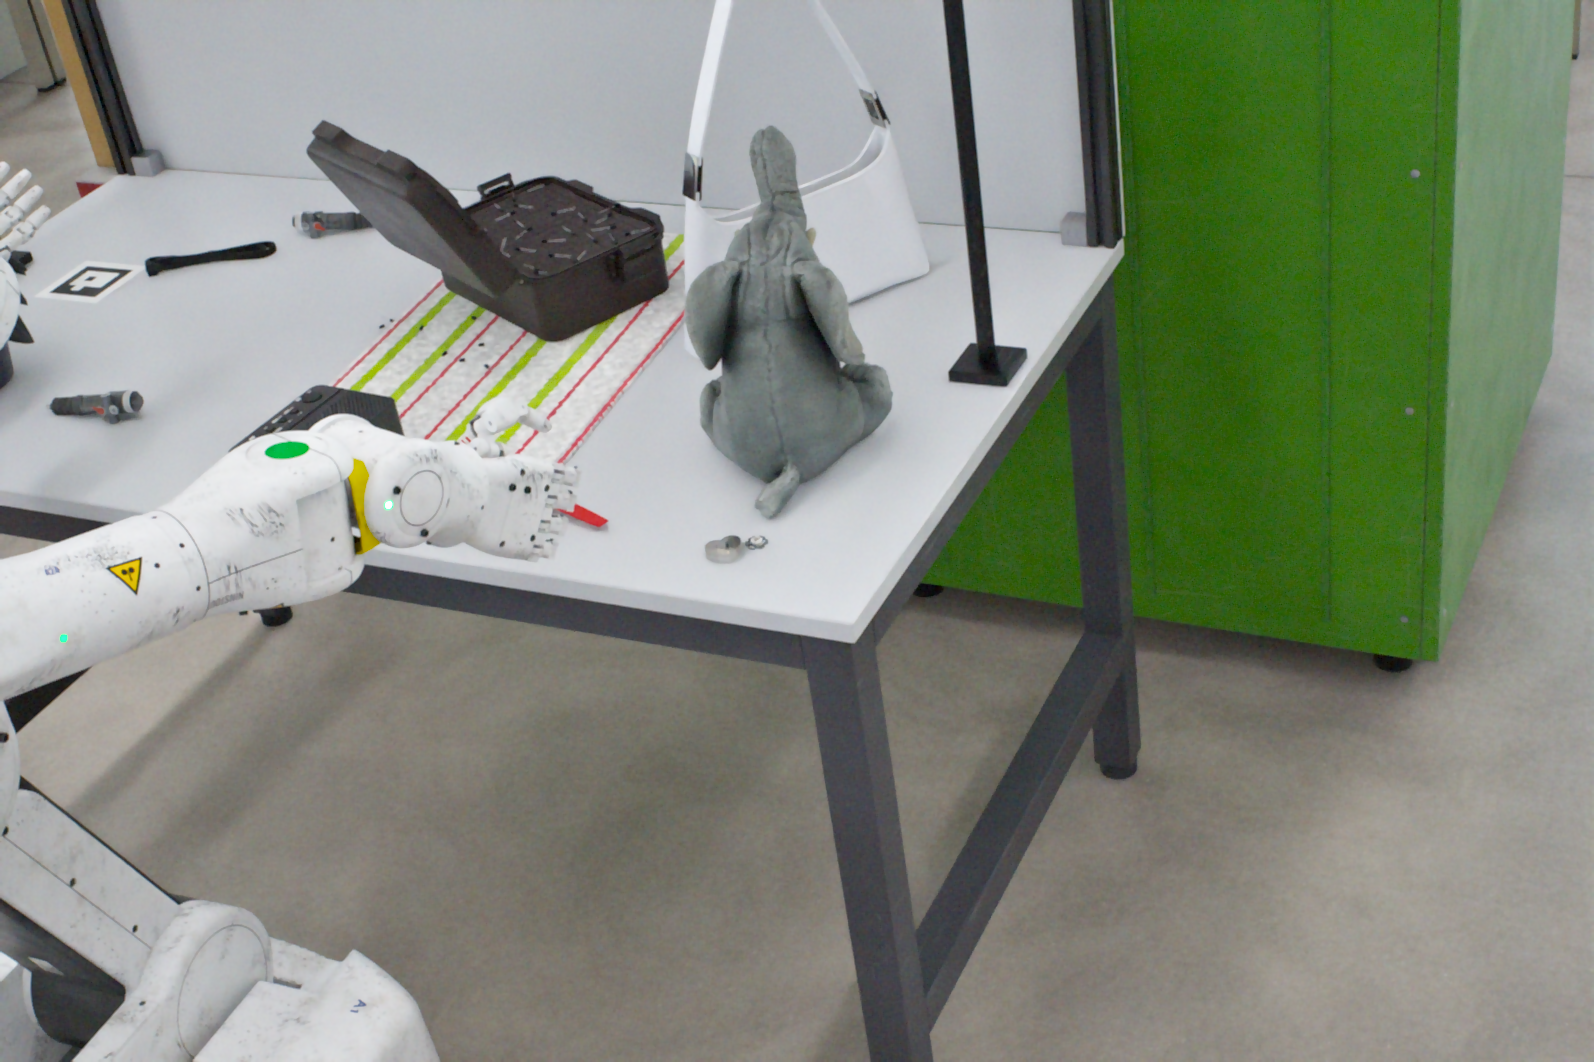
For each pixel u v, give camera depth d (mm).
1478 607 2842
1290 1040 2263
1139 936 2419
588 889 2608
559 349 2239
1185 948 2394
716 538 1901
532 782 2798
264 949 2016
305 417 2090
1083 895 2486
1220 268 2490
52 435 2237
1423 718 2669
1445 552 2593
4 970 1951
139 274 2557
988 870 2215
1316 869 2471
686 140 2463
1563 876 2410
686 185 2110
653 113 2461
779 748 2789
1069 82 2221
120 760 2959
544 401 2148
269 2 2610
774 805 2694
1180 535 2723
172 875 2736
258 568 1412
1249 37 2322
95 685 3122
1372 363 2473
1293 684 2759
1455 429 2535
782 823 2663
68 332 2446
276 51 2648
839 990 2411
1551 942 2329
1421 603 2623
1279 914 2419
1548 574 2883
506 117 2554
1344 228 2396
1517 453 3137
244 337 2374
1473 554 2799
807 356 1913
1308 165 2373
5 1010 1948
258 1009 1960
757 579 1838
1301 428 2561
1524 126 2690
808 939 2486
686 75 2414
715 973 2459
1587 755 2572
